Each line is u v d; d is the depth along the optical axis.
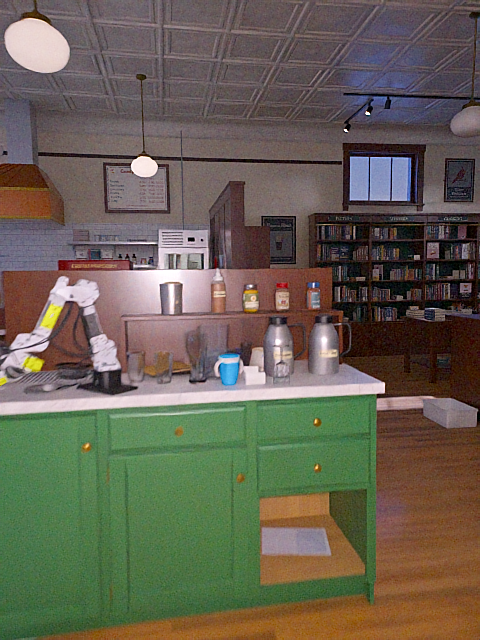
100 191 6.985
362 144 7.530
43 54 2.775
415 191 7.800
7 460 1.655
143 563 1.762
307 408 1.806
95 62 5.151
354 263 7.685
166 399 1.707
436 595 2.010
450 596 2.005
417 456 3.481
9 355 1.597
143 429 1.713
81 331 2.153
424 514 2.659
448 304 8.006
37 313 2.117
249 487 1.816
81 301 1.703
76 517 1.709
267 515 2.359
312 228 7.332
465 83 5.879
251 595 1.852
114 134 6.941
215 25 4.420
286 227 7.457
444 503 2.784
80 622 1.830
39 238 6.906
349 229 7.351
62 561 1.714
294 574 1.935
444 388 5.475
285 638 1.781
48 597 1.717
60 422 1.665
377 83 5.832
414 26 4.515
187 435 1.740
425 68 5.416
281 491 1.838
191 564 1.792
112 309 2.167
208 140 7.172
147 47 4.839
